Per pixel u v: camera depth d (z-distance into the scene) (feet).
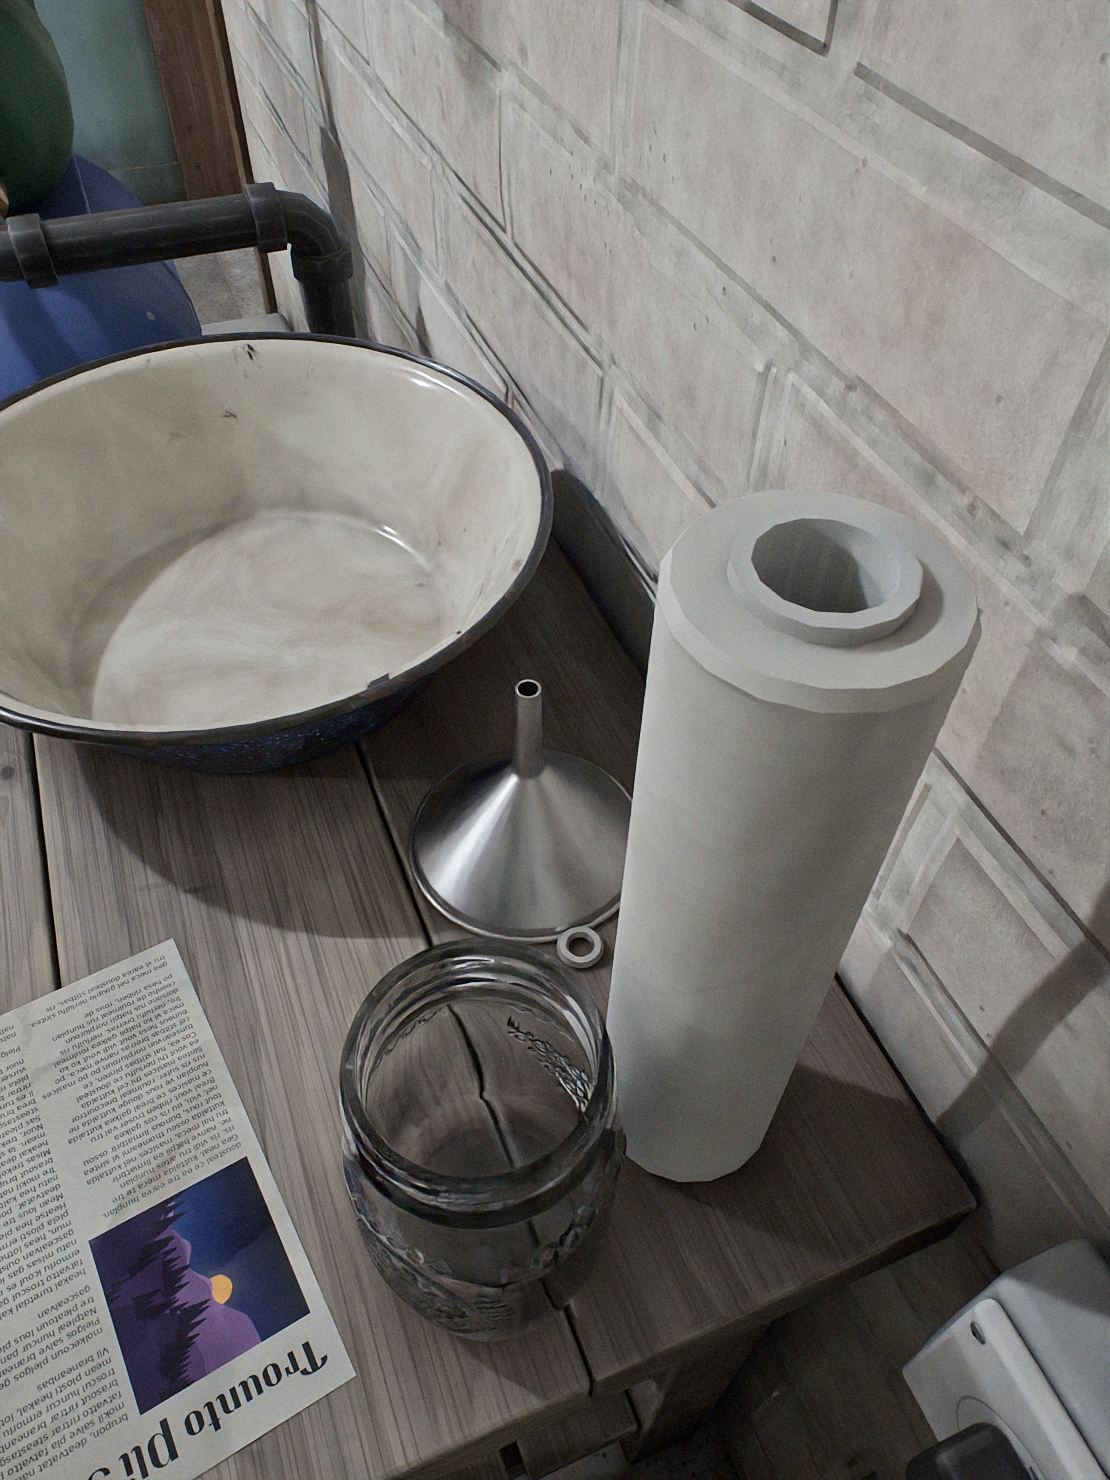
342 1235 1.168
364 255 2.915
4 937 1.404
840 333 1.045
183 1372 1.079
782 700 0.613
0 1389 1.066
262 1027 1.327
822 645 0.628
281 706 1.669
